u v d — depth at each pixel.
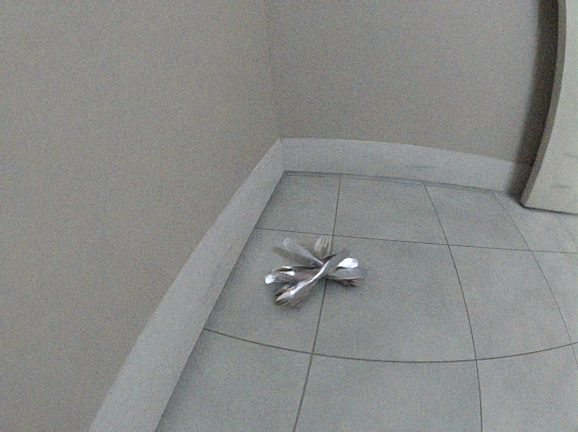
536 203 0.555
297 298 0.441
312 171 0.872
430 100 0.609
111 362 0.217
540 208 0.558
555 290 0.325
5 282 0.104
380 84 0.630
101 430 0.164
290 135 0.820
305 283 0.456
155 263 0.312
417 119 0.662
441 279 0.441
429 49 0.510
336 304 0.436
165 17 0.237
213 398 0.306
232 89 0.473
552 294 0.321
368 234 0.581
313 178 0.831
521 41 0.355
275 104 0.760
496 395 0.223
